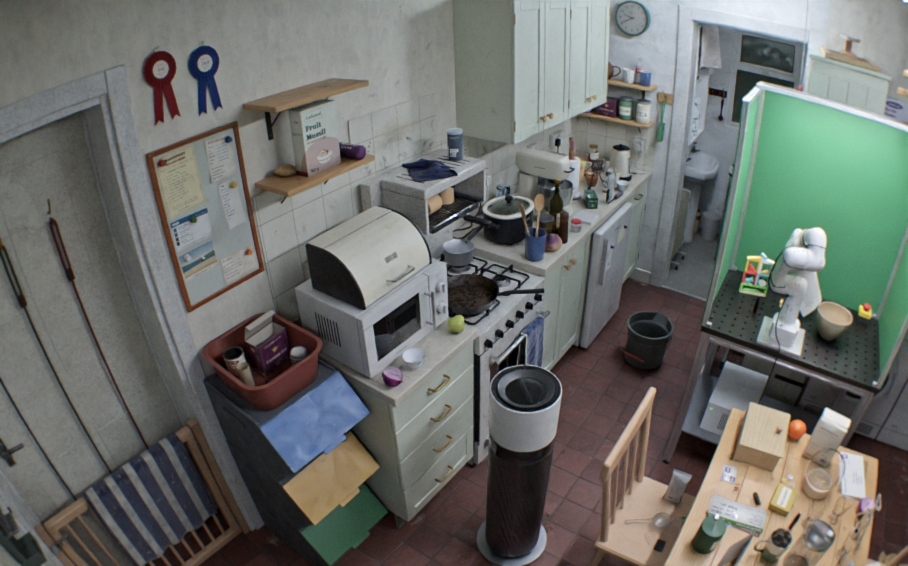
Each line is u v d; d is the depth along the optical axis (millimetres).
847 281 2147
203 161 1656
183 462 1910
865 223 1985
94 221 1603
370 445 2131
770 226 2327
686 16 3028
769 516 1462
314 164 1871
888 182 1835
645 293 3997
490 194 3183
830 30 2261
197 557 2092
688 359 3307
